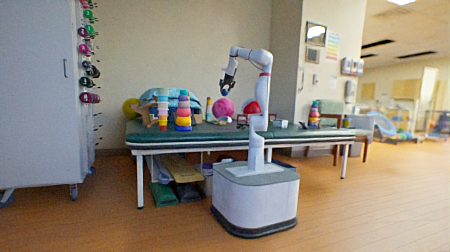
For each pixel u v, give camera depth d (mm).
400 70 9260
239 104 3467
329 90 3270
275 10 3381
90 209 1389
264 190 1131
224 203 1246
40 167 1359
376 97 10180
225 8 3151
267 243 1112
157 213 1377
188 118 1540
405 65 9092
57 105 1349
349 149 3288
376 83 10165
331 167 2678
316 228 1270
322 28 3033
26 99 1285
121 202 1507
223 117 2612
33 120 1312
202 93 3191
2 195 1354
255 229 1143
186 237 1137
